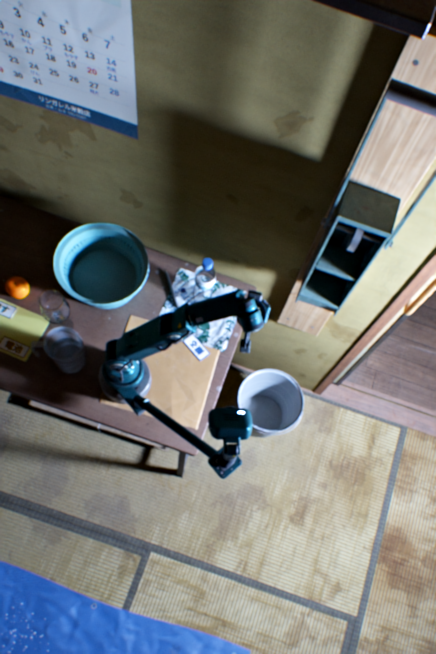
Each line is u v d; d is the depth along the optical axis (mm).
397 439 2337
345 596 2116
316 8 853
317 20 870
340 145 1097
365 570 2155
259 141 1157
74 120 1278
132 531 2104
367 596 2125
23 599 1988
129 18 973
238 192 1328
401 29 591
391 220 1127
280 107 1058
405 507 2250
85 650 1959
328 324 1778
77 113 1249
